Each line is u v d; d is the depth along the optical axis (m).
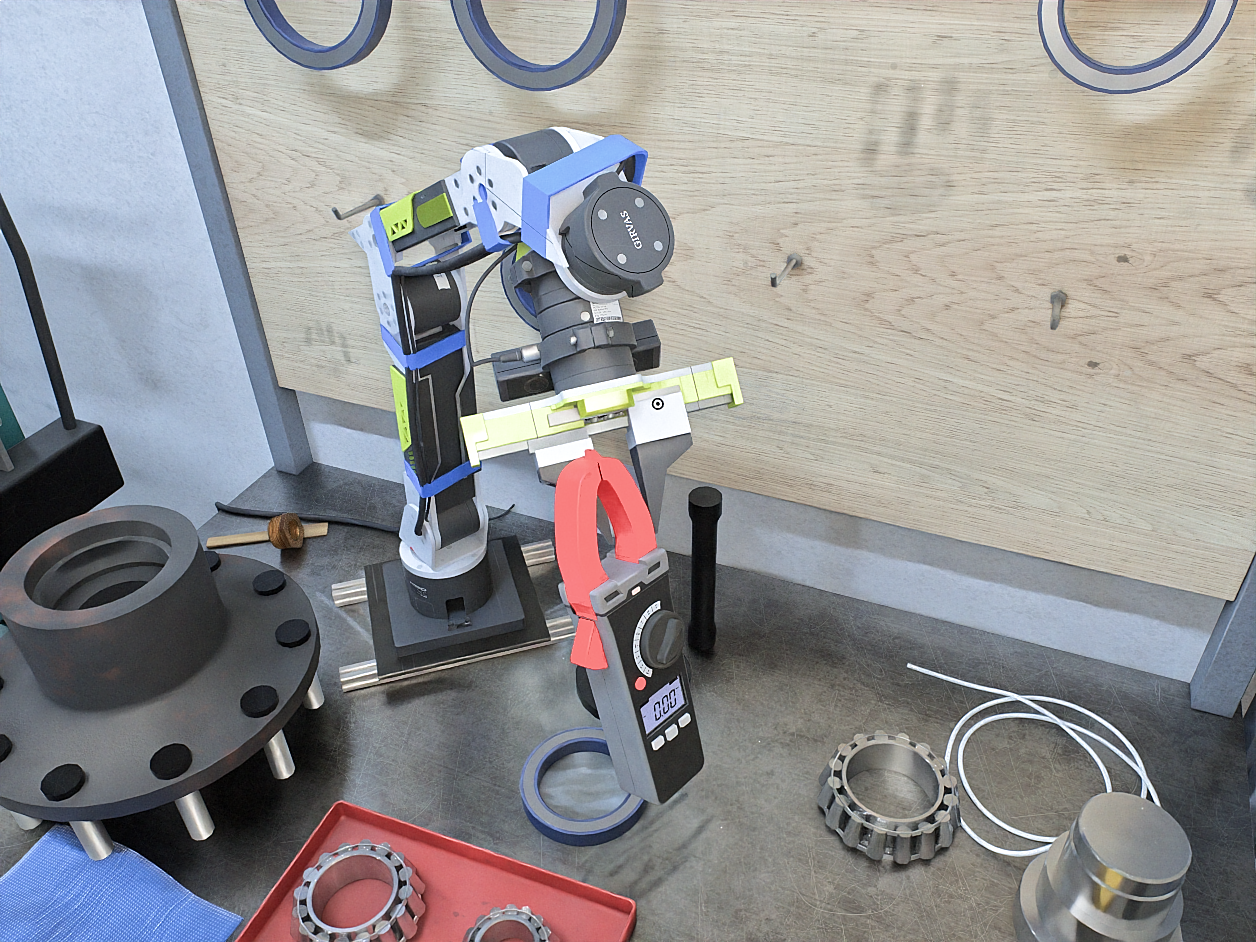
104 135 1.265
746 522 1.201
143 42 1.159
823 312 0.956
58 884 0.902
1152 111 0.757
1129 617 1.065
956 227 0.862
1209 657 1.001
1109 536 0.968
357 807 0.932
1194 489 0.908
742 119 0.883
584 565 0.624
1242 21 0.706
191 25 1.060
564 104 0.942
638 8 0.866
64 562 0.944
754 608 1.164
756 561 1.229
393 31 0.971
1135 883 0.735
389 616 1.132
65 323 1.512
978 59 0.784
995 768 0.977
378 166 1.066
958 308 0.901
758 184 0.911
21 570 0.905
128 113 1.229
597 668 0.646
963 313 0.902
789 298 0.962
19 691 0.947
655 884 0.888
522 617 1.103
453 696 1.069
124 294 1.421
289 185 1.128
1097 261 0.832
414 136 1.027
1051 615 1.103
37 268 1.465
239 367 1.410
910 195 0.863
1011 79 0.783
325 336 1.239
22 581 0.893
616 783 0.975
